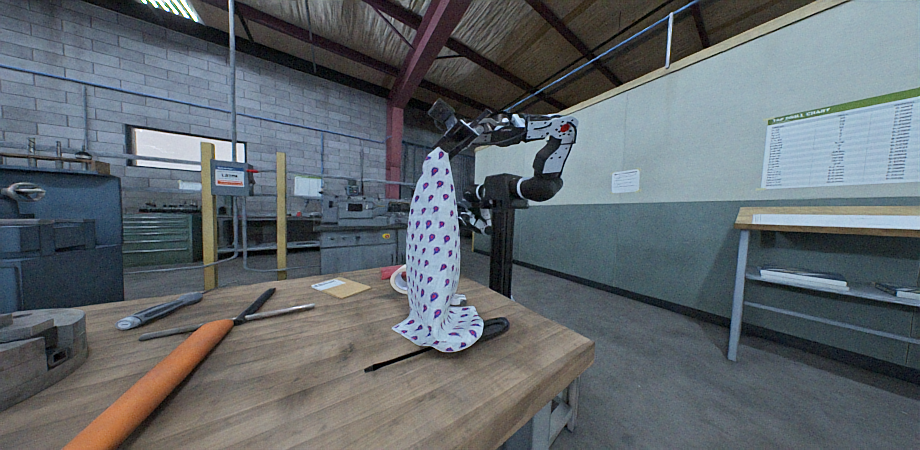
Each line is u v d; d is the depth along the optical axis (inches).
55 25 99.54
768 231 50.37
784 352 45.76
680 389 35.40
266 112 143.28
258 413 7.24
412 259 12.80
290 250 147.36
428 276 10.80
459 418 7.20
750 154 52.58
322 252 59.86
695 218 60.53
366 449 6.21
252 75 138.32
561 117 16.94
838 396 34.63
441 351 10.65
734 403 32.94
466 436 6.63
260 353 10.23
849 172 42.47
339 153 169.45
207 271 63.05
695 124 60.60
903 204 38.45
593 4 111.04
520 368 9.59
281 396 7.91
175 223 105.37
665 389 35.34
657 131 67.71
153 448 6.13
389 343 11.21
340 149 169.64
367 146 181.07
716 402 33.05
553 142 19.70
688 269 61.69
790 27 48.03
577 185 89.86
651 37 124.74
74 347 8.88
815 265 45.44
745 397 34.08
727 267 55.59
